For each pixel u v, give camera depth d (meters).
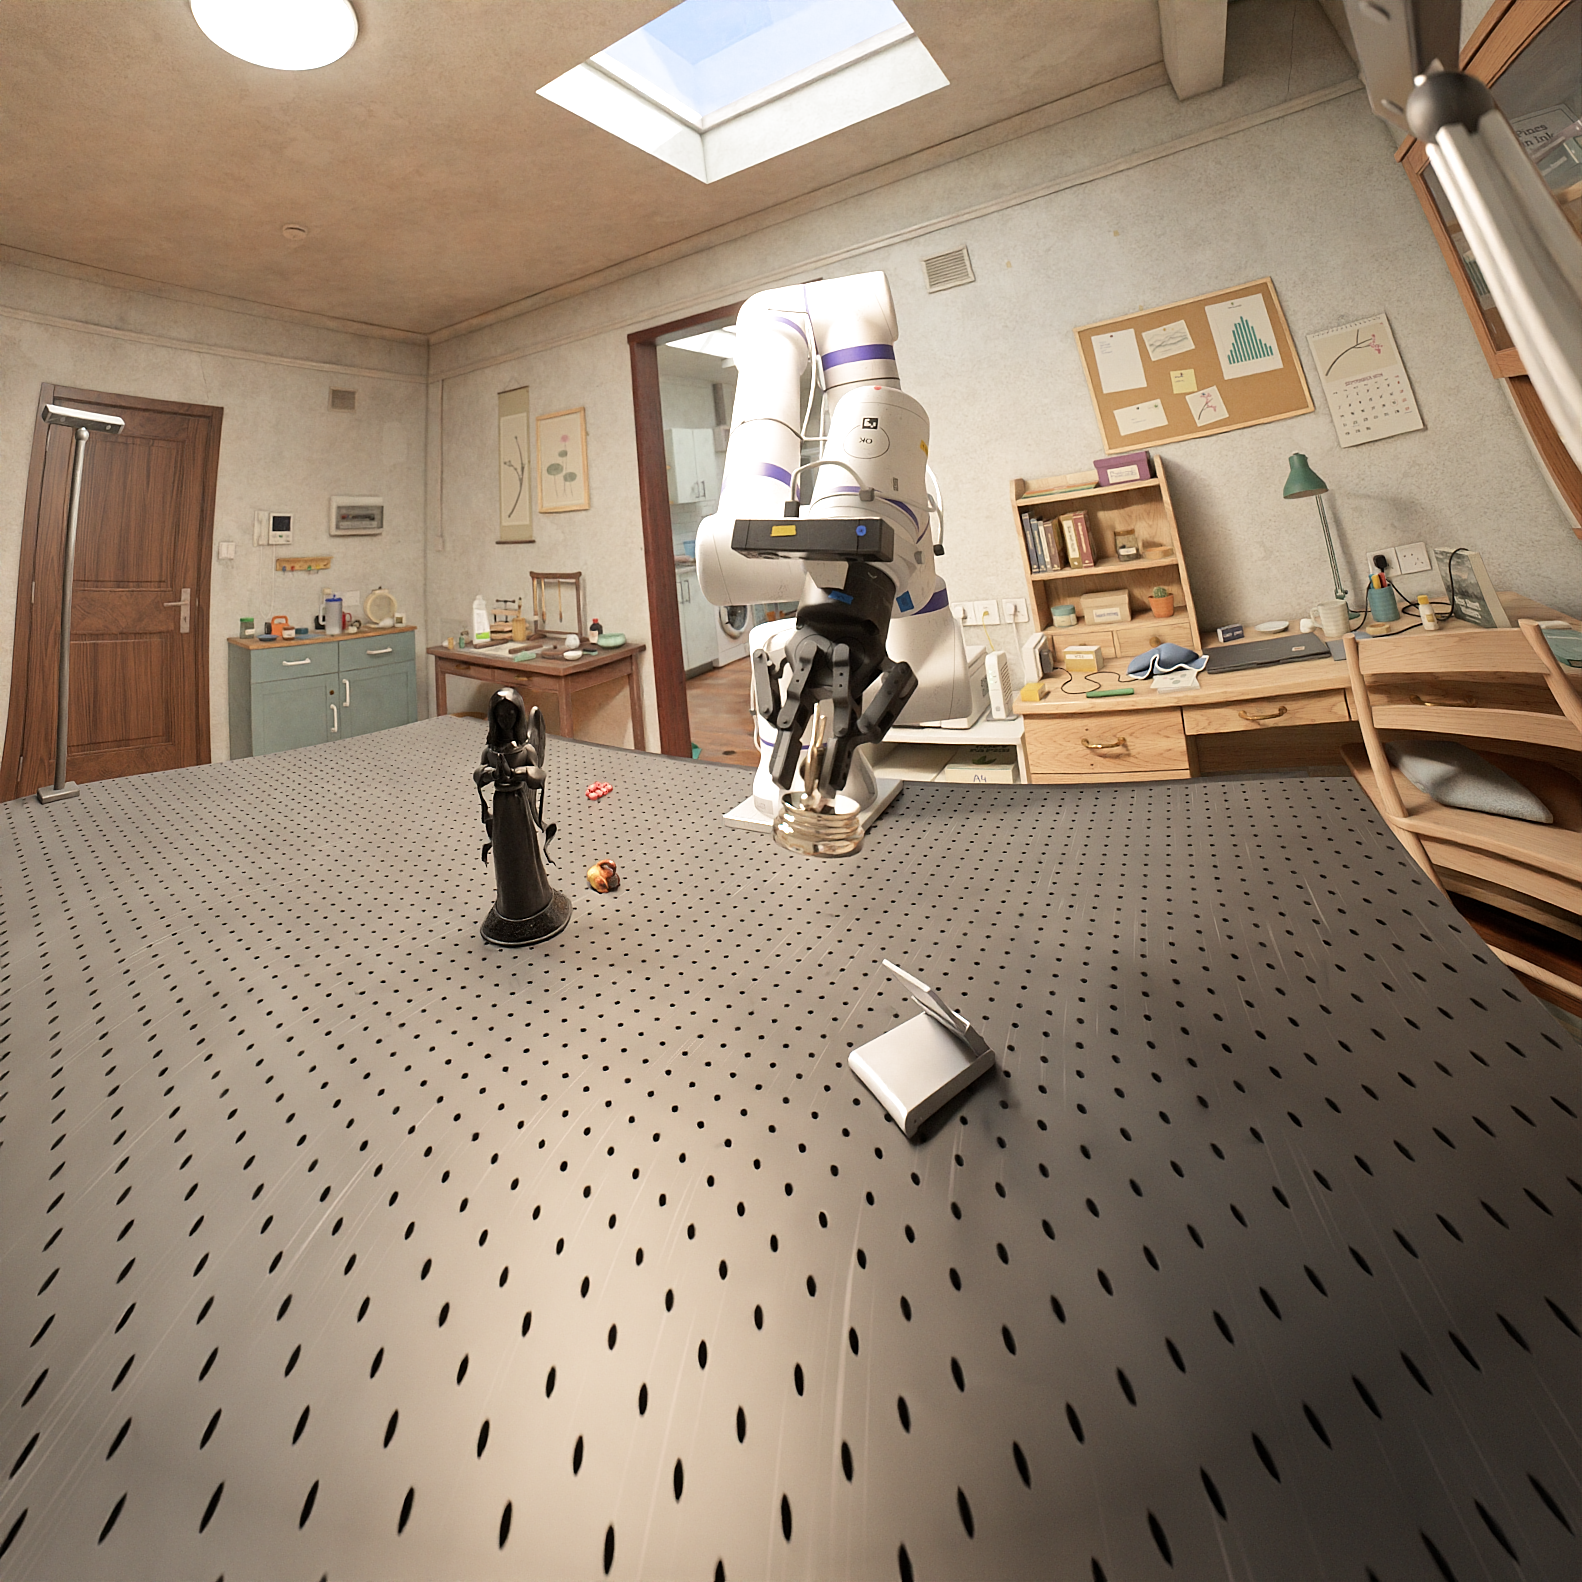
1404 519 1.577
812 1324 0.291
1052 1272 0.301
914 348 2.727
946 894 0.640
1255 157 2.120
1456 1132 0.353
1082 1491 0.265
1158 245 2.262
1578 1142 0.358
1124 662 1.760
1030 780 1.695
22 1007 0.497
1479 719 1.004
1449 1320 0.304
